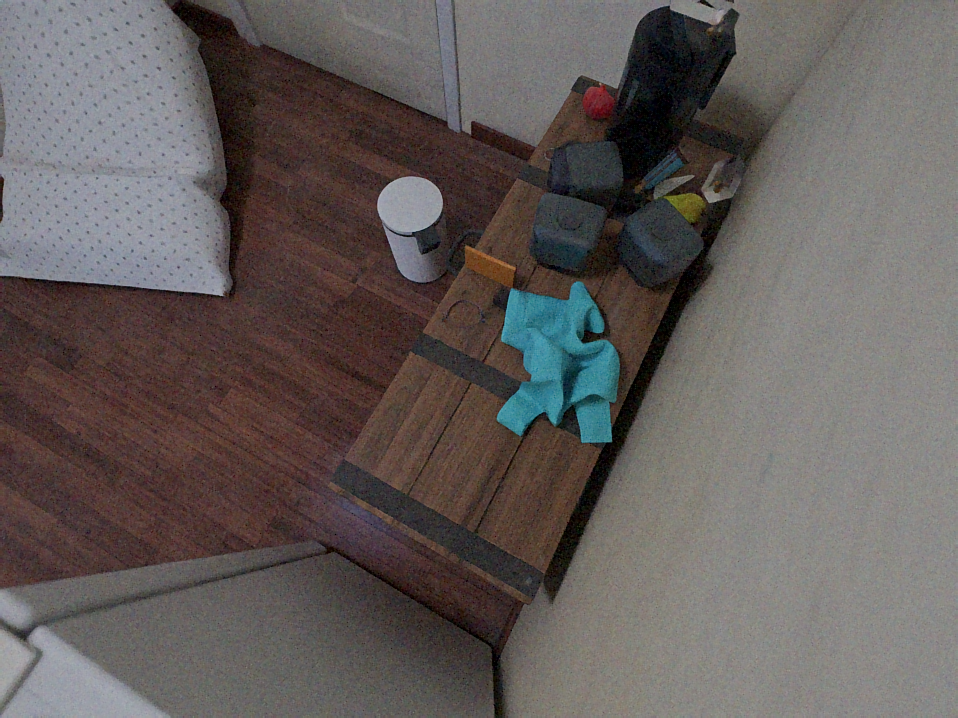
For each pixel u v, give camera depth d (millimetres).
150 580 557
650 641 403
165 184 1249
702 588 364
